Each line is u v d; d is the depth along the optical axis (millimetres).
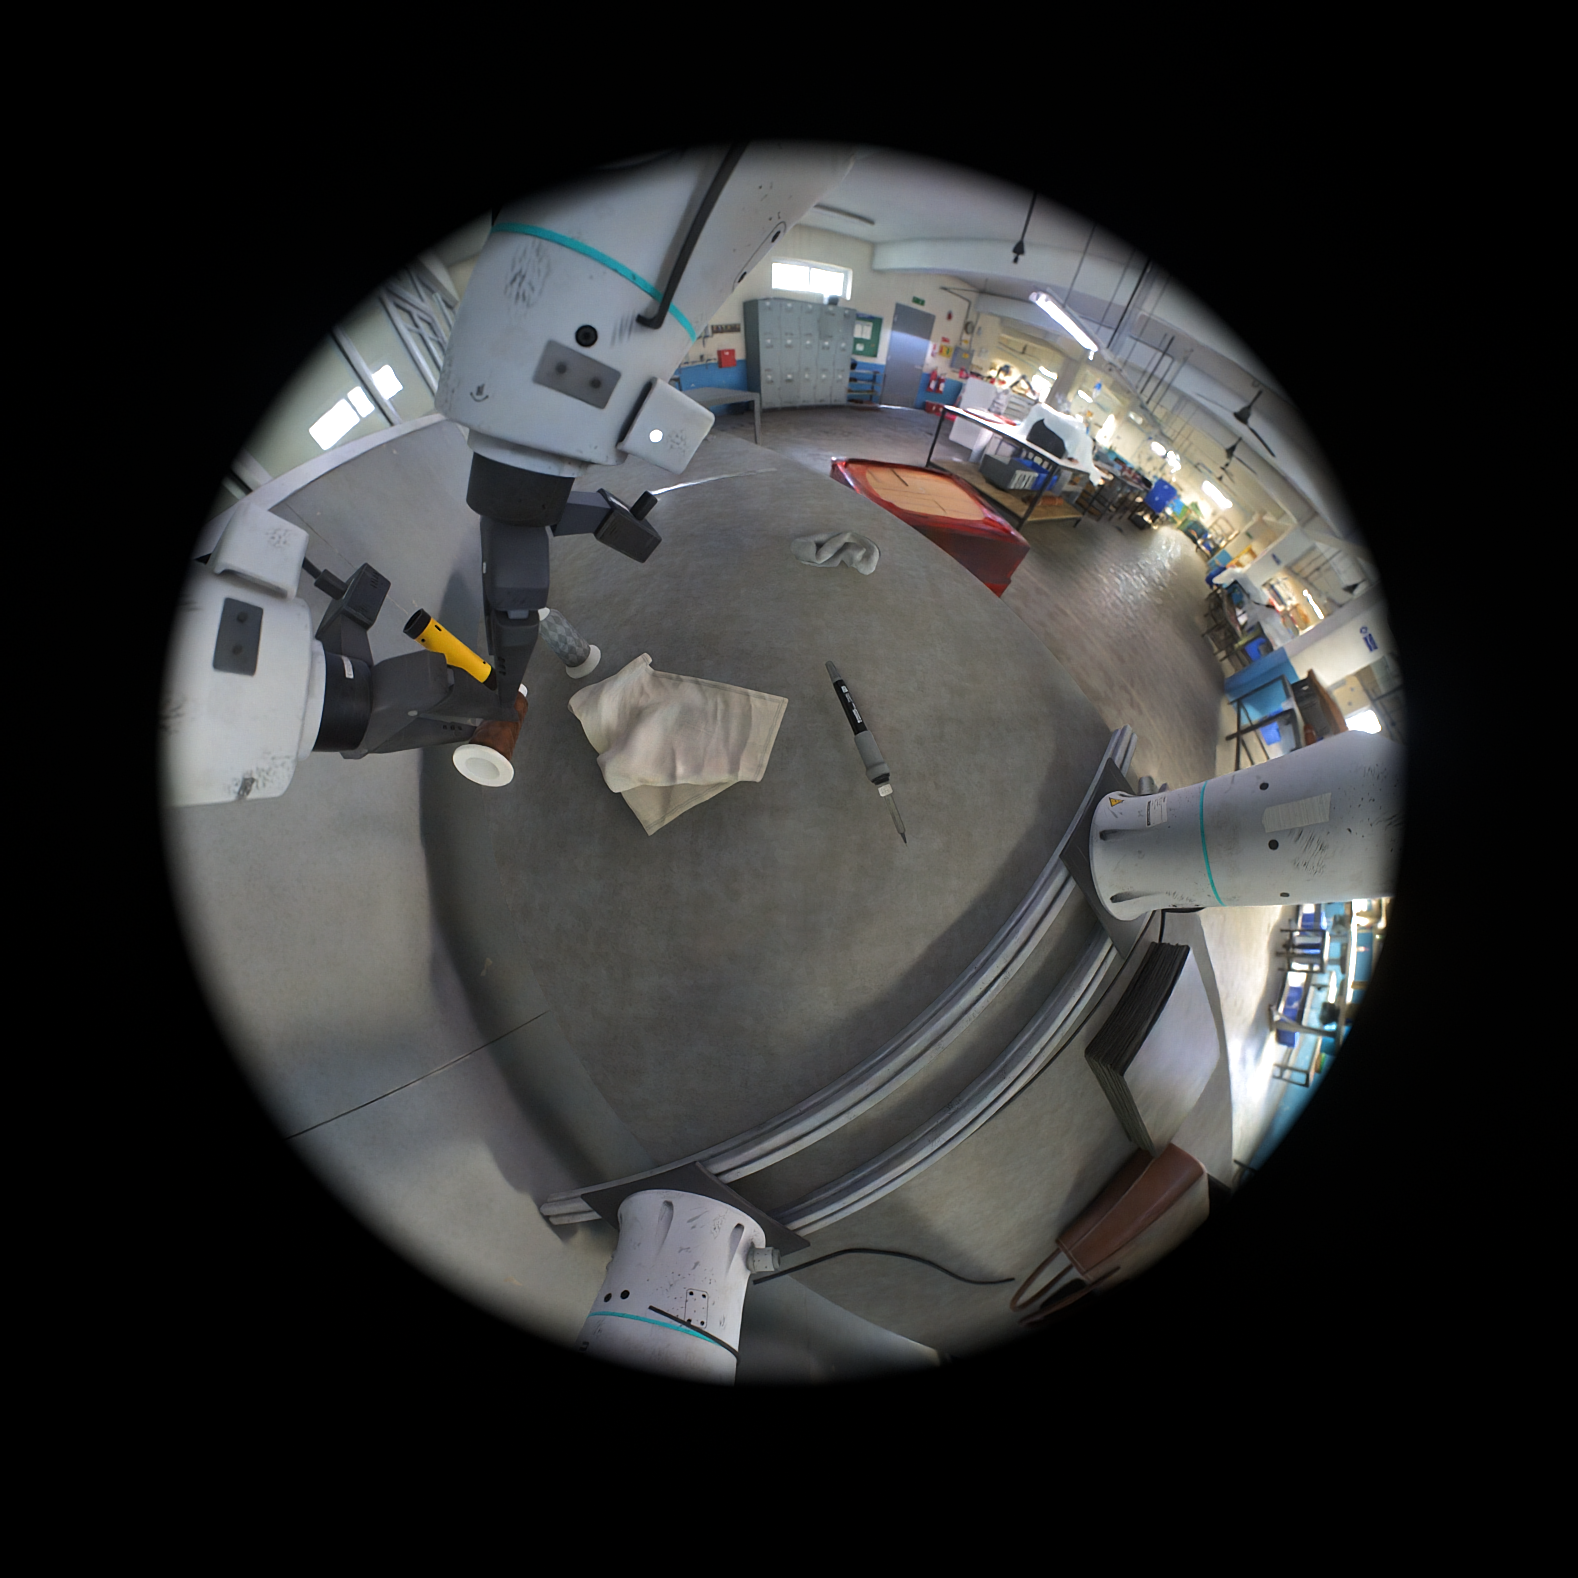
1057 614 1508
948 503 1055
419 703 99
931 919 248
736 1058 205
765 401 2898
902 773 296
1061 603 1558
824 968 236
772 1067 202
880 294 1563
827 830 278
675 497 499
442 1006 204
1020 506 1746
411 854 281
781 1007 224
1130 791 249
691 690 325
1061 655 1377
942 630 363
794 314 1681
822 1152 164
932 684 332
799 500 481
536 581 103
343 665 60
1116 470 2054
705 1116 180
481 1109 147
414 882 266
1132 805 204
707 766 282
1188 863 123
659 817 273
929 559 420
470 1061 186
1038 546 1831
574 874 260
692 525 450
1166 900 145
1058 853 254
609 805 284
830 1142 169
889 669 338
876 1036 212
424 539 453
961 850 270
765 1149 148
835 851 271
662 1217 91
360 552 230
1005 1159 135
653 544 160
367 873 192
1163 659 1481
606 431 72
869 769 279
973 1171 135
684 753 286
